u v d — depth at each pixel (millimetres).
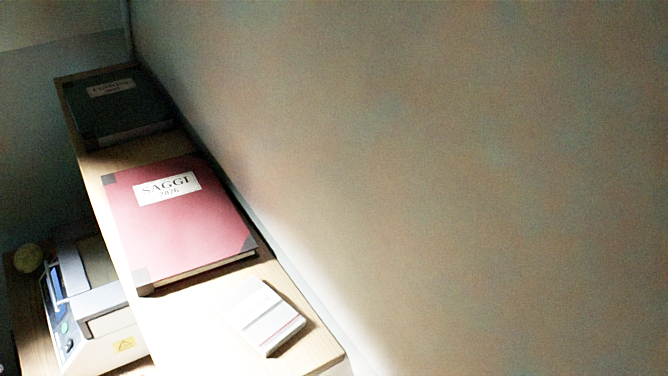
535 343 307
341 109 425
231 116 664
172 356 535
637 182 218
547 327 295
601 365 264
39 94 1135
